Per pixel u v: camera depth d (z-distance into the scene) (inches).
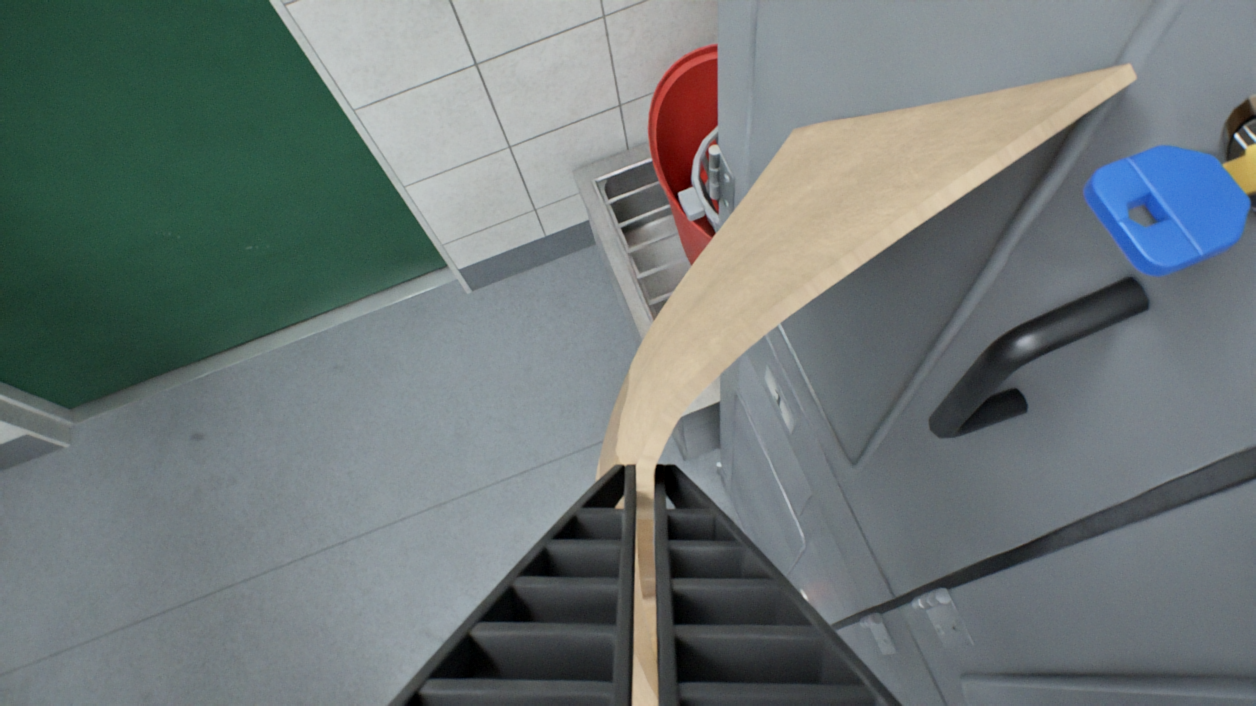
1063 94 6.32
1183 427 7.40
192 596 60.40
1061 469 9.85
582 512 5.73
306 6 38.94
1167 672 9.23
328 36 40.84
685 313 9.53
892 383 14.60
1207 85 5.78
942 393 12.54
